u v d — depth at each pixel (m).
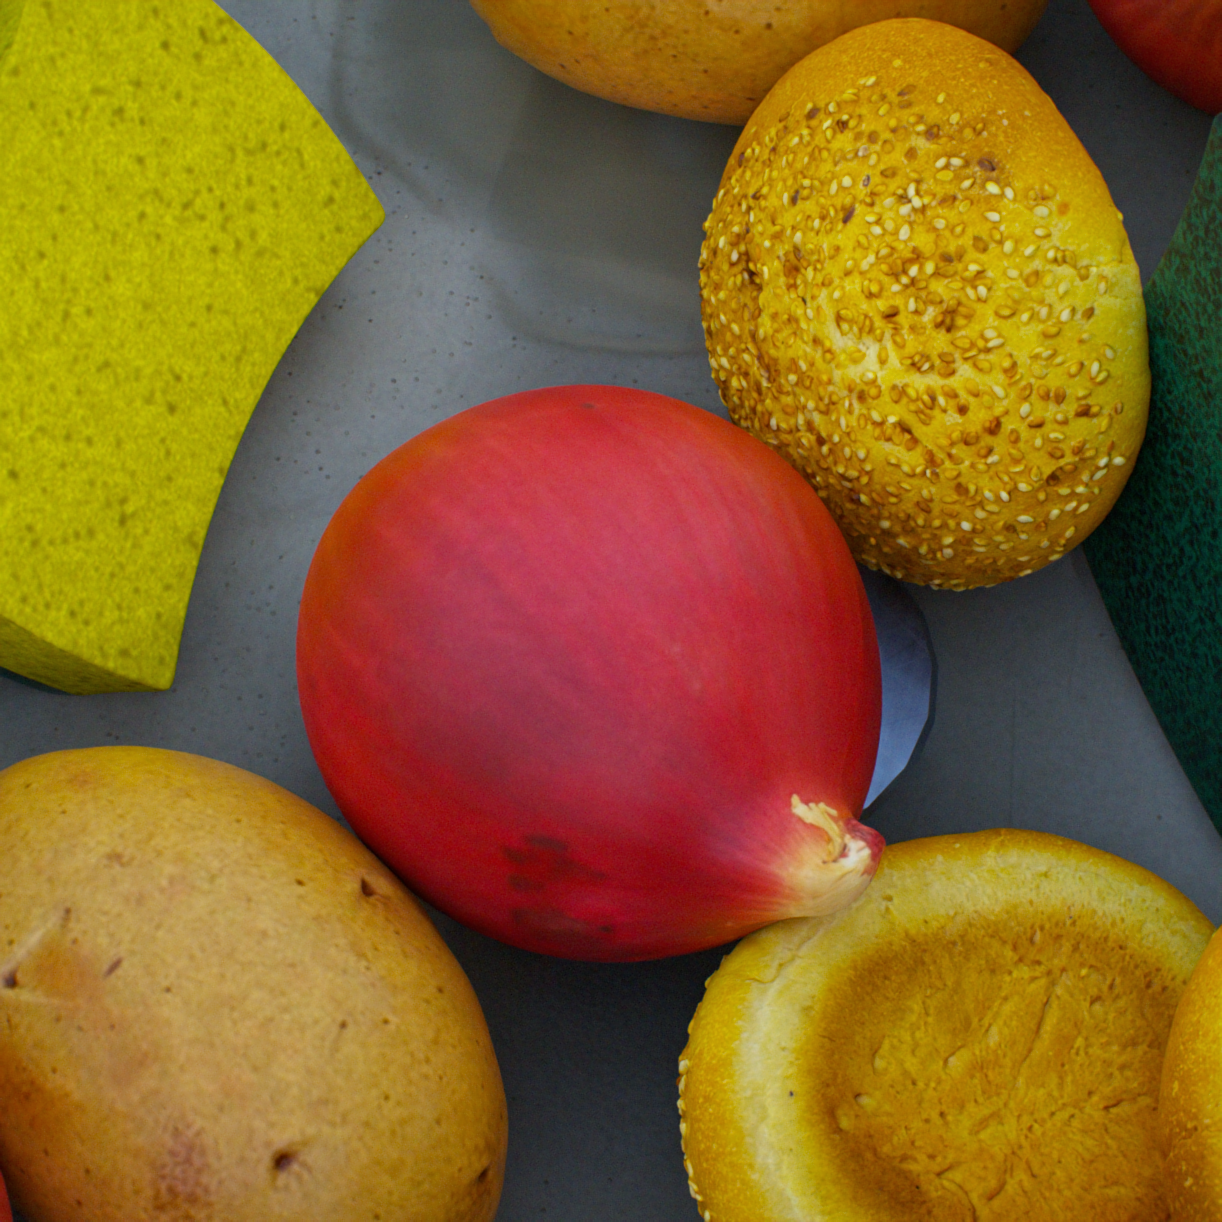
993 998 0.409
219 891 0.394
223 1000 0.388
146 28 0.448
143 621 0.446
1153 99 0.504
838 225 0.427
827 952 0.405
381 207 0.479
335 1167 0.385
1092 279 0.419
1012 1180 0.401
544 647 0.393
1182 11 0.449
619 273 0.492
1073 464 0.425
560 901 0.403
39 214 0.434
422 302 0.492
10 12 0.435
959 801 0.458
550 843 0.397
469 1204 0.395
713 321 0.454
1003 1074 0.406
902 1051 0.404
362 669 0.406
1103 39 0.509
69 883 0.397
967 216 0.419
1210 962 0.382
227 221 0.458
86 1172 0.389
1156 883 0.421
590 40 0.469
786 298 0.436
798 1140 0.396
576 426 0.410
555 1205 0.436
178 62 0.452
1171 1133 0.379
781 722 0.397
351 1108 0.386
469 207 0.499
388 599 0.404
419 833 0.406
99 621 0.441
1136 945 0.413
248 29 0.513
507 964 0.450
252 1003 0.388
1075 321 0.418
